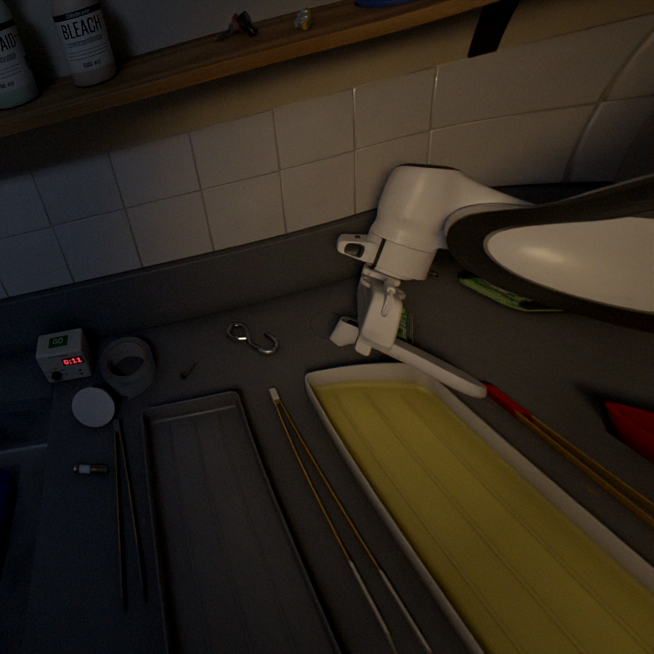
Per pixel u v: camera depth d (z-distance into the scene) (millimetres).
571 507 564
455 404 613
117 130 736
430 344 702
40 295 869
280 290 864
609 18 670
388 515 531
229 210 799
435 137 736
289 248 817
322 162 757
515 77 693
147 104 716
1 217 805
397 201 596
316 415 640
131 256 844
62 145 748
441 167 577
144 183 774
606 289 459
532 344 708
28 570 745
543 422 639
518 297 752
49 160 761
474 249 493
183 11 653
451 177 570
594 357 702
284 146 743
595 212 469
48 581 589
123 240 828
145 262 850
